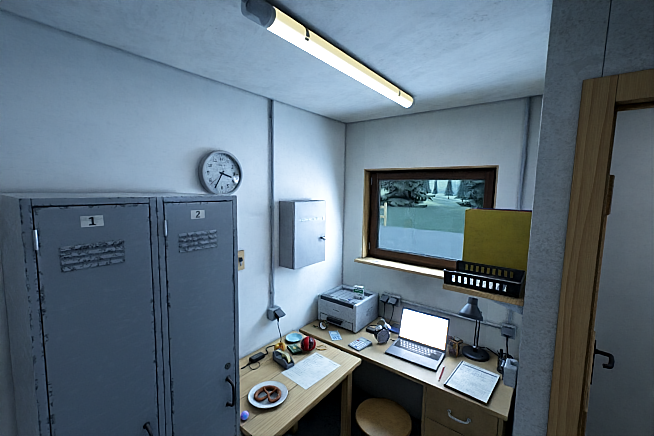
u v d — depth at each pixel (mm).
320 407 2471
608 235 1605
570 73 821
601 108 780
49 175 1103
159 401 991
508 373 1113
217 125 1619
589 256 815
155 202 932
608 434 1668
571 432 869
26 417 897
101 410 862
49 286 750
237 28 1059
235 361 1226
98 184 1221
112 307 862
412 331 2079
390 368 1800
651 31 726
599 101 781
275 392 1556
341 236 2662
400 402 2449
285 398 1521
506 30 1044
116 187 1271
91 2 927
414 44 1152
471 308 1723
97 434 859
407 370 1772
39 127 1072
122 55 1253
